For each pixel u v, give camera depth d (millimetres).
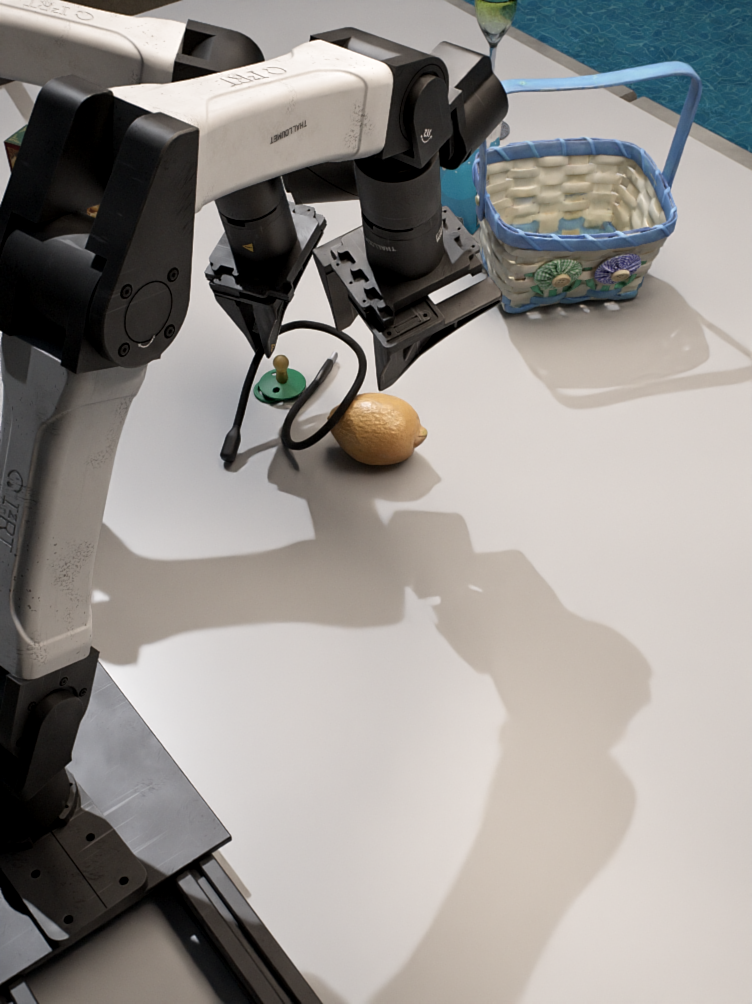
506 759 929
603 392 1208
